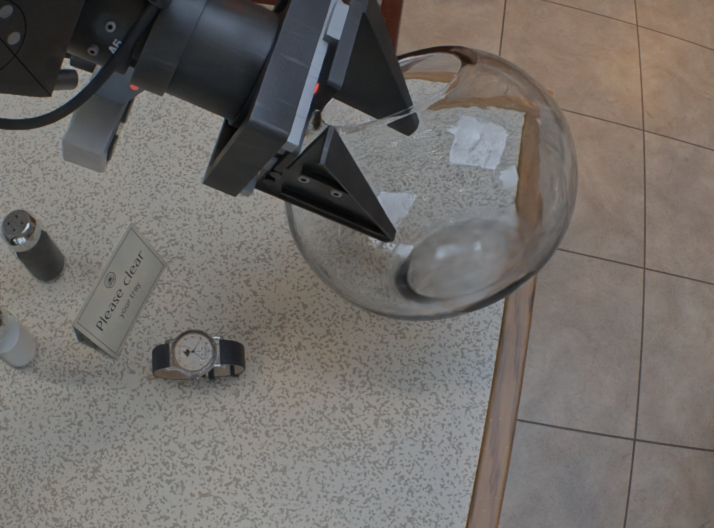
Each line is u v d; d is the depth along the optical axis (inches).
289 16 11.57
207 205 24.99
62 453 20.77
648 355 54.30
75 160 13.51
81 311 20.25
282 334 22.99
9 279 23.33
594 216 59.85
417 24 68.90
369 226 14.15
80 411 21.43
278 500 20.60
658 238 59.21
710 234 59.71
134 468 20.75
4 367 21.88
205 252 24.16
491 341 23.19
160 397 21.83
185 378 22.00
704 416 52.05
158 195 25.09
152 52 10.86
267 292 23.62
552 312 55.66
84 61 13.82
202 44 11.04
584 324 55.31
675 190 61.61
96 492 20.30
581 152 62.84
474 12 70.17
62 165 25.51
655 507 48.70
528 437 51.06
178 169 25.61
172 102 26.99
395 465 21.25
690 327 55.53
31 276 23.43
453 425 21.88
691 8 73.63
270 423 21.66
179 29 10.77
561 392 52.71
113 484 20.47
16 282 23.29
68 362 22.14
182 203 24.98
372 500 20.73
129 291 22.22
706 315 56.08
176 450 21.10
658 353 54.40
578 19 70.81
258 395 22.04
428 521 20.50
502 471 21.24
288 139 10.92
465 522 20.52
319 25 11.83
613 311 55.92
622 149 63.30
